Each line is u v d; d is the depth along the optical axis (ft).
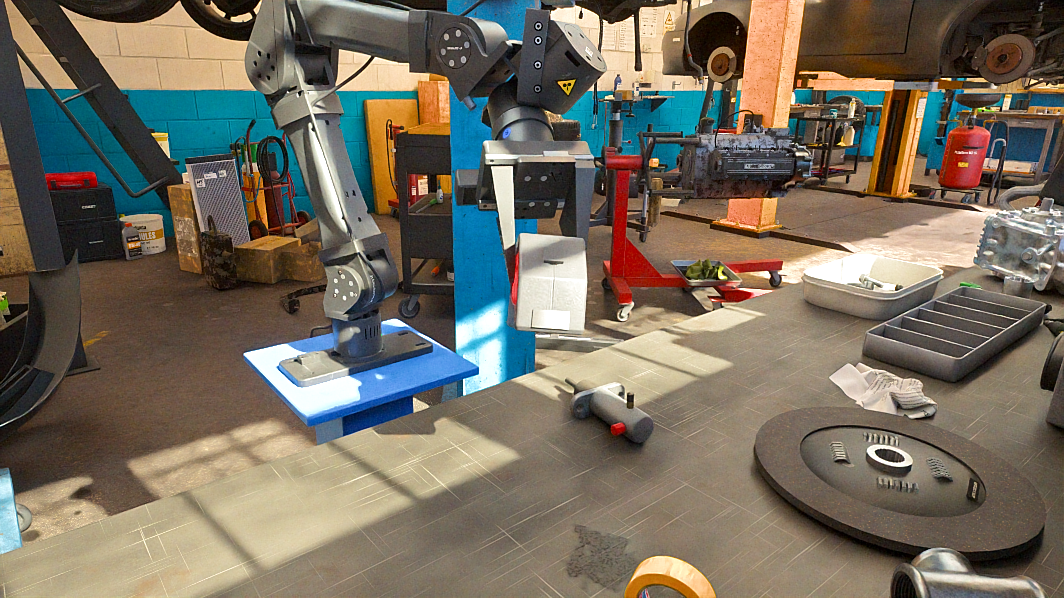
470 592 1.625
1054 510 1.982
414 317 12.002
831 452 2.132
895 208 22.989
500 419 2.443
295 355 2.901
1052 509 1.986
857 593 1.645
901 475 2.012
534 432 2.357
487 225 7.654
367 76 19.874
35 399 7.471
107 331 11.164
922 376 2.858
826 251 17.084
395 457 2.191
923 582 1.447
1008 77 15.639
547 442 2.293
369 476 2.086
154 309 12.221
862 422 2.350
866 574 1.708
